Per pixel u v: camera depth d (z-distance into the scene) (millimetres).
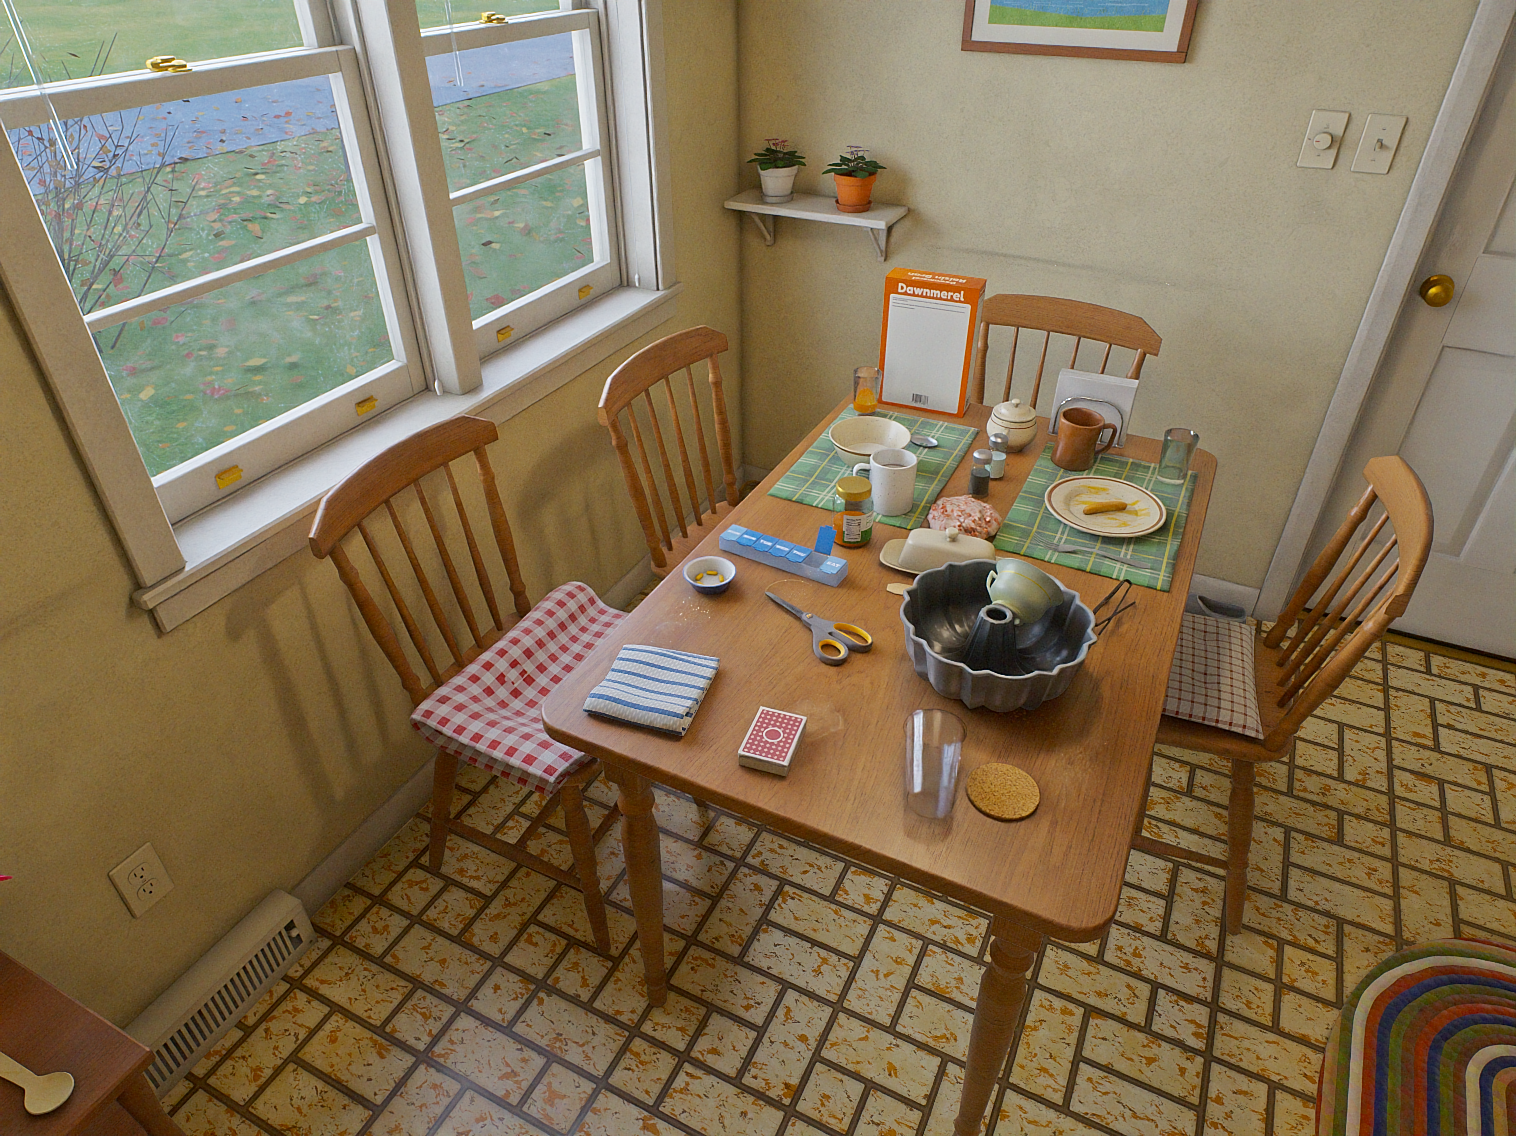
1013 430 1847
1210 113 2120
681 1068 1648
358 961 1814
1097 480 1760
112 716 1419
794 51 2452
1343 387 2270
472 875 1973
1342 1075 1630
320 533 1484
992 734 1255
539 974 1792
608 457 2458
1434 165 1981
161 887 1567
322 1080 1632
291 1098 1607
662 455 2087
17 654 1274
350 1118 1581
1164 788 2164
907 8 2284
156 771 1509
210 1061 1658
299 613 1684
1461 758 2238
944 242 2532
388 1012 1731
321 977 1787
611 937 1855
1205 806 2121
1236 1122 1574
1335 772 2203
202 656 1530
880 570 1560
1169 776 2193
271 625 1637
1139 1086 1622
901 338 1974
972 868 1082
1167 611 1470
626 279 2472
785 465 1848
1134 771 1201
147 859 1529
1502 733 2305
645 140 2253
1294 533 2500
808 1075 1638
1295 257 2189
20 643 1274
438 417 1860
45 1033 1039
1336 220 2118
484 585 1860
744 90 2563
